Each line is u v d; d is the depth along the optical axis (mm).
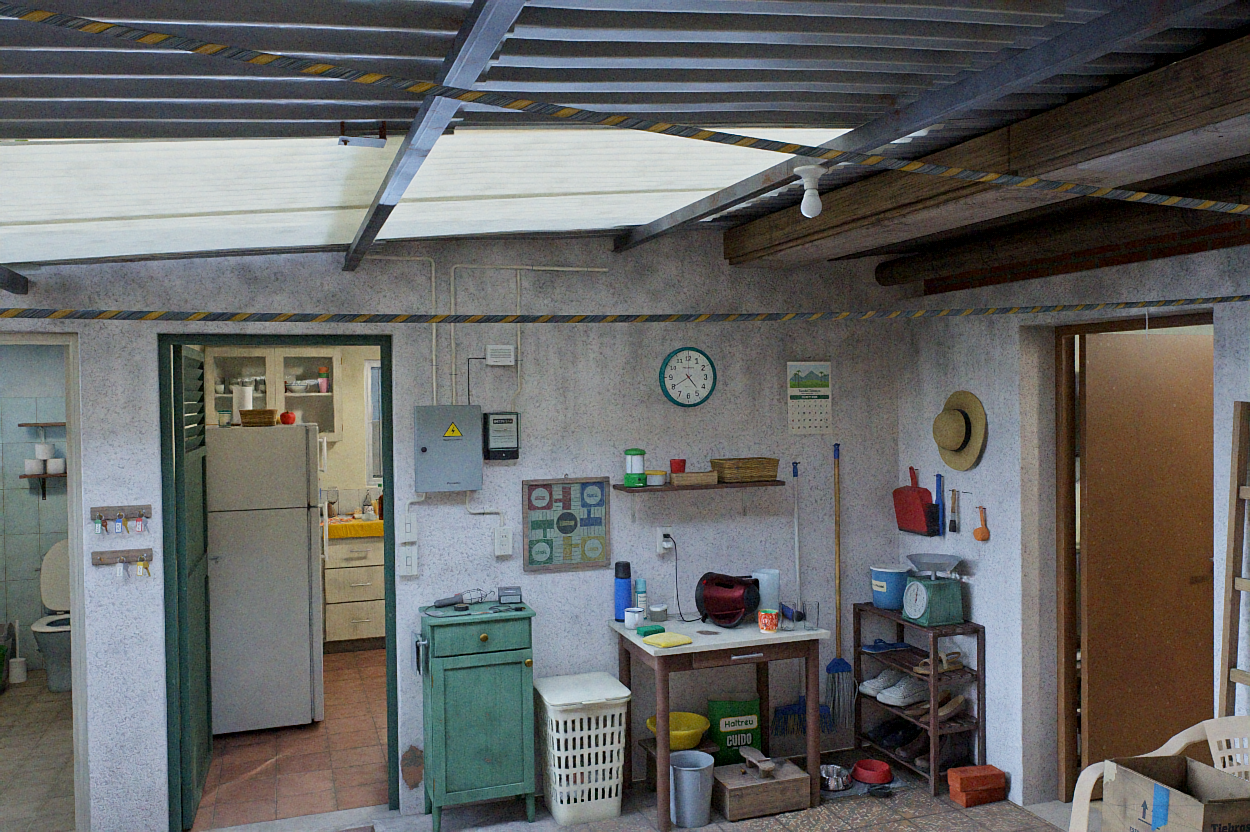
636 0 1686
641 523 4464
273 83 1882
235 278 3886
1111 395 4175
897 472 4912
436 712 3889
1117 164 2576
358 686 5982
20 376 6395
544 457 4311
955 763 4361
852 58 2130
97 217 2756
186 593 3986
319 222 3306
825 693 4792
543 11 1751
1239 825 2512
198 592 4494
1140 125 2357
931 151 3429
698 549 4559
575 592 4365
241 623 5089
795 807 4109
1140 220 3299
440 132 1930
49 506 6453
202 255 3805
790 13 1825
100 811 3752
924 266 4461
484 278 4213
